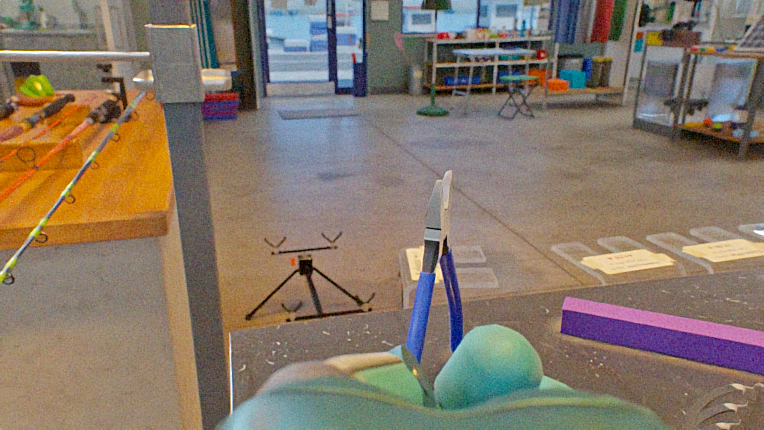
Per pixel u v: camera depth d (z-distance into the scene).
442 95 8.567
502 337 0.144
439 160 4.949
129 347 1.052
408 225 3.470
